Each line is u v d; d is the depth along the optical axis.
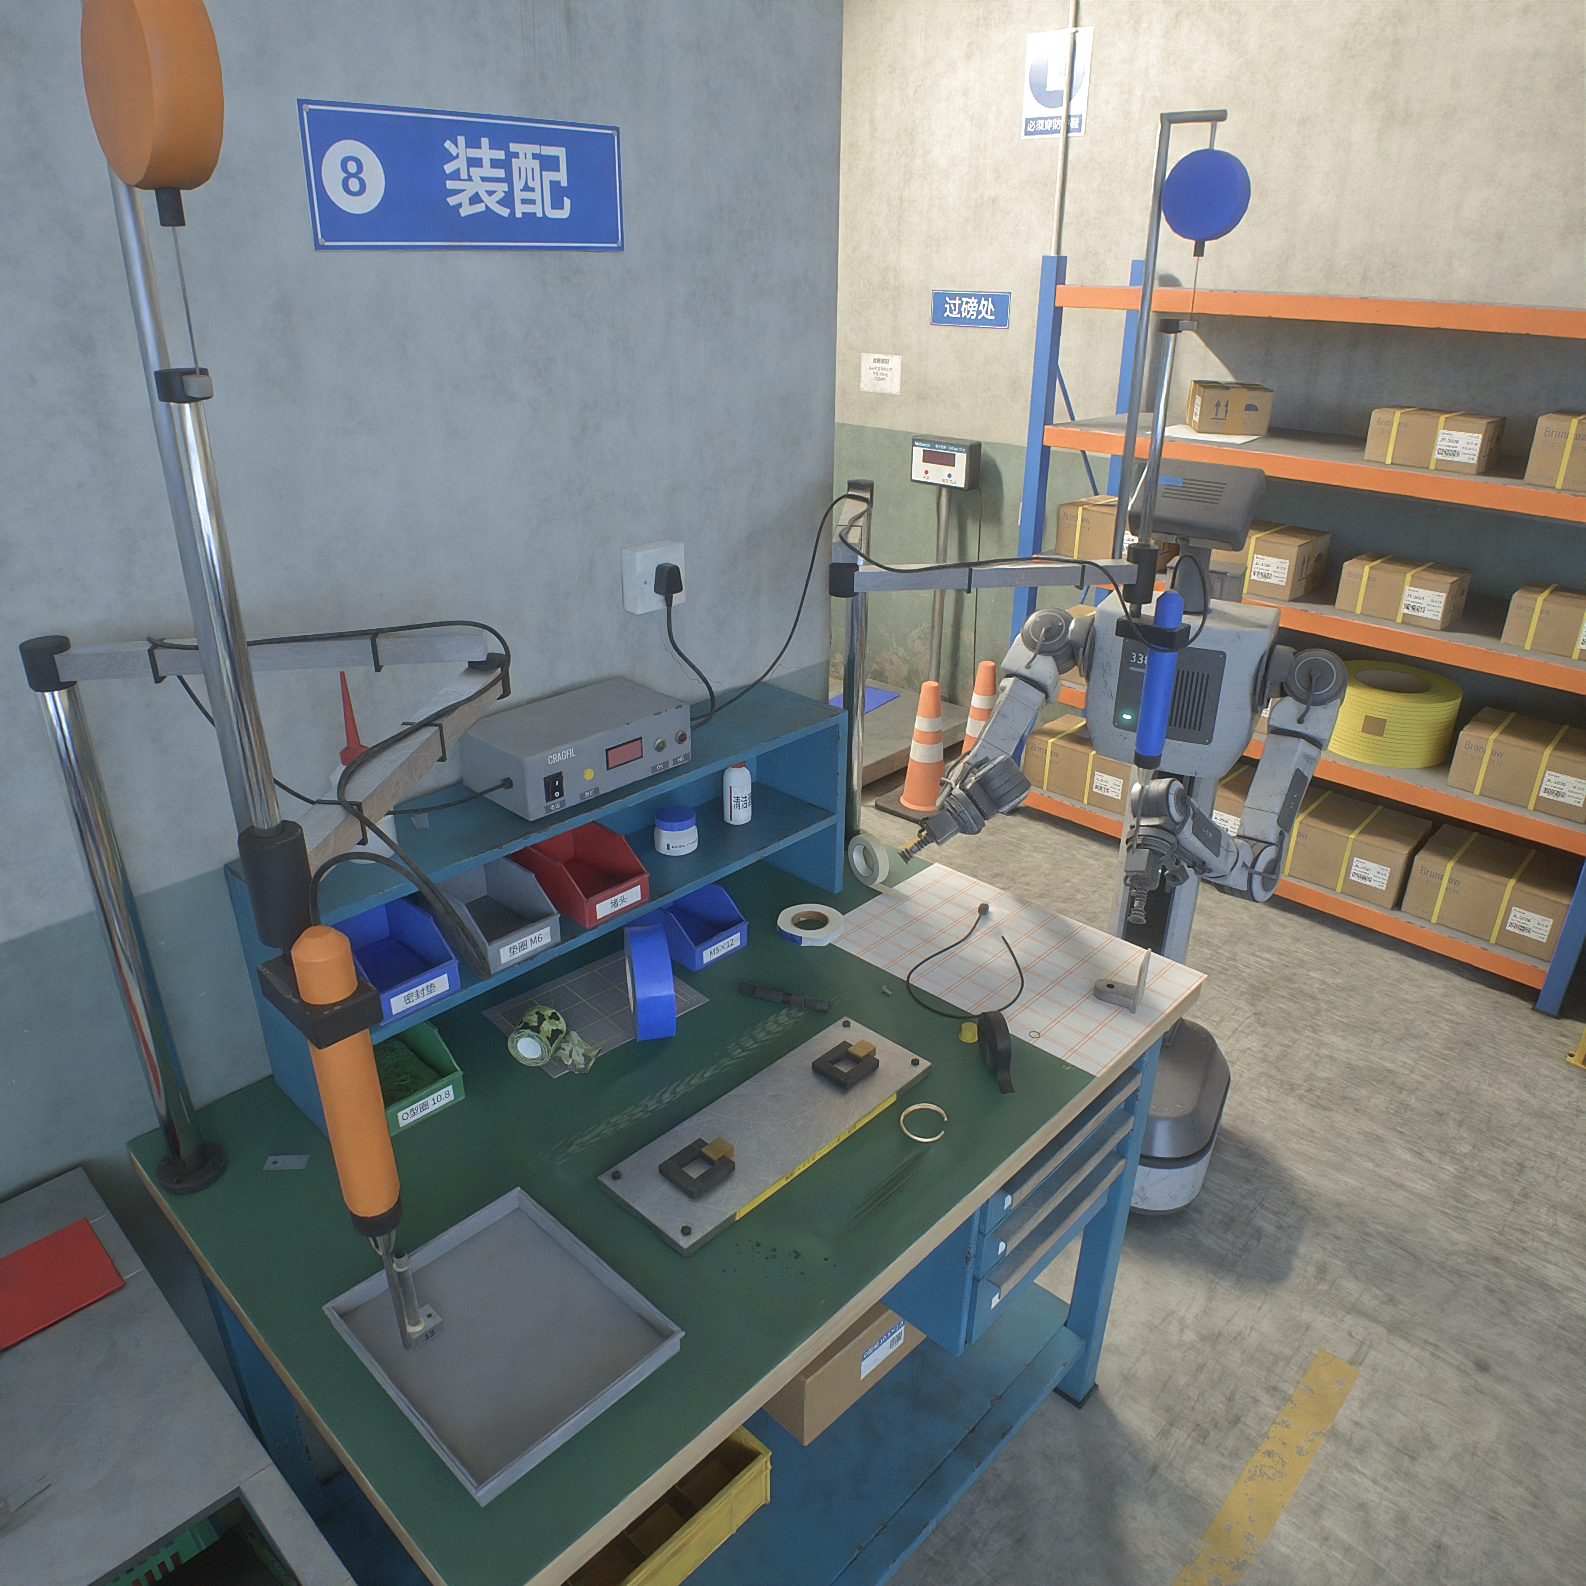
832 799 1.701
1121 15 3.484
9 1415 0.915
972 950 1.619
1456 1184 2.355
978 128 3.943
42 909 1.109
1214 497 1.771
